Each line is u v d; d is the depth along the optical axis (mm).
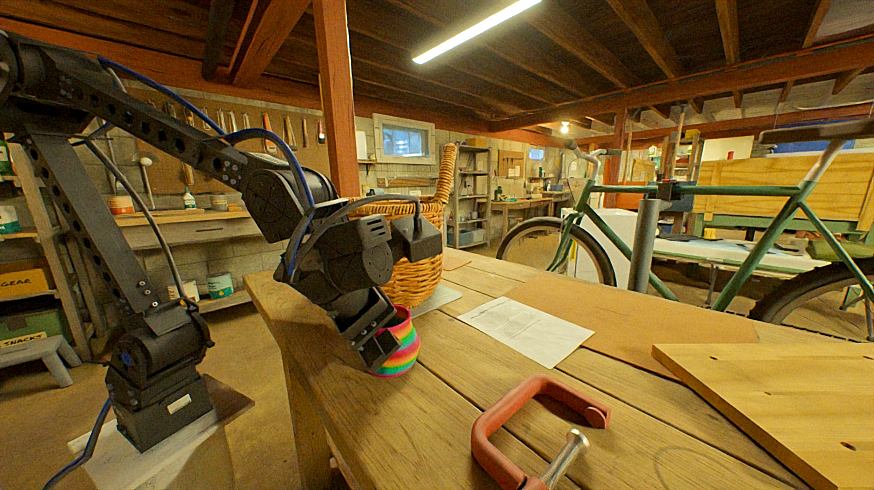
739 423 304
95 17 1818
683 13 1998
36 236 1564
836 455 256
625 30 2207
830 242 768
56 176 382
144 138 322
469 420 321
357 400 353
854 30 2292
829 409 307
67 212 395
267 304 638
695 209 2948
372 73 2707
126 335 392
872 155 2162
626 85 2992
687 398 350
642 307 589
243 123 2456
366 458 279
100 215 406
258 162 286
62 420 1325
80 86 331
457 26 1818
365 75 2663
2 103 346
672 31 2235
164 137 353
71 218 392
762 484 252
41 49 335
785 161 2467
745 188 889
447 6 1741
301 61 2286
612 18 2039
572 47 2083
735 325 513
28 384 1571
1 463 1128
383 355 326
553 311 576
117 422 449
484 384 377
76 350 1723
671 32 2215
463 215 4629
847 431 281
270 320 566
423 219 370
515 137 5291
